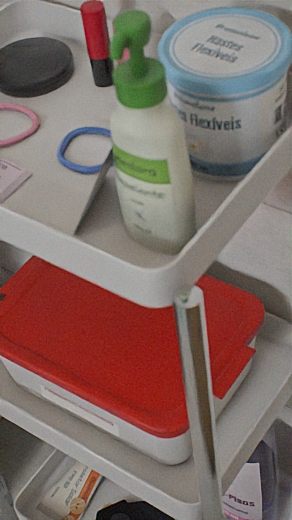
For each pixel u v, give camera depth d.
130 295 0.542
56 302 0.829
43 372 0.772
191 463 0.787
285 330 0.852
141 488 0.750
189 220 0.553
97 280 0.554
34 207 0.616
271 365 0.852
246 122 0.574
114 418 0.765
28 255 1.099
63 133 0.671
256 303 0.799
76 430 0.824
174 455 0.766
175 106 0.590
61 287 0.842
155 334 0.789
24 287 0.844
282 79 0.573
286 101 0.598
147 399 0.742
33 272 0.857
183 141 0.514
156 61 0.495
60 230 0.597
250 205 0.578
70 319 0.813
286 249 0.791
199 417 0.595
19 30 0.770
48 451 1.309
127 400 0.743
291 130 0.591
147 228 0.556
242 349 0.767
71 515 1.076
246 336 0.774
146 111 0.496
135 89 0.481
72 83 0.716
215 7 0.653
